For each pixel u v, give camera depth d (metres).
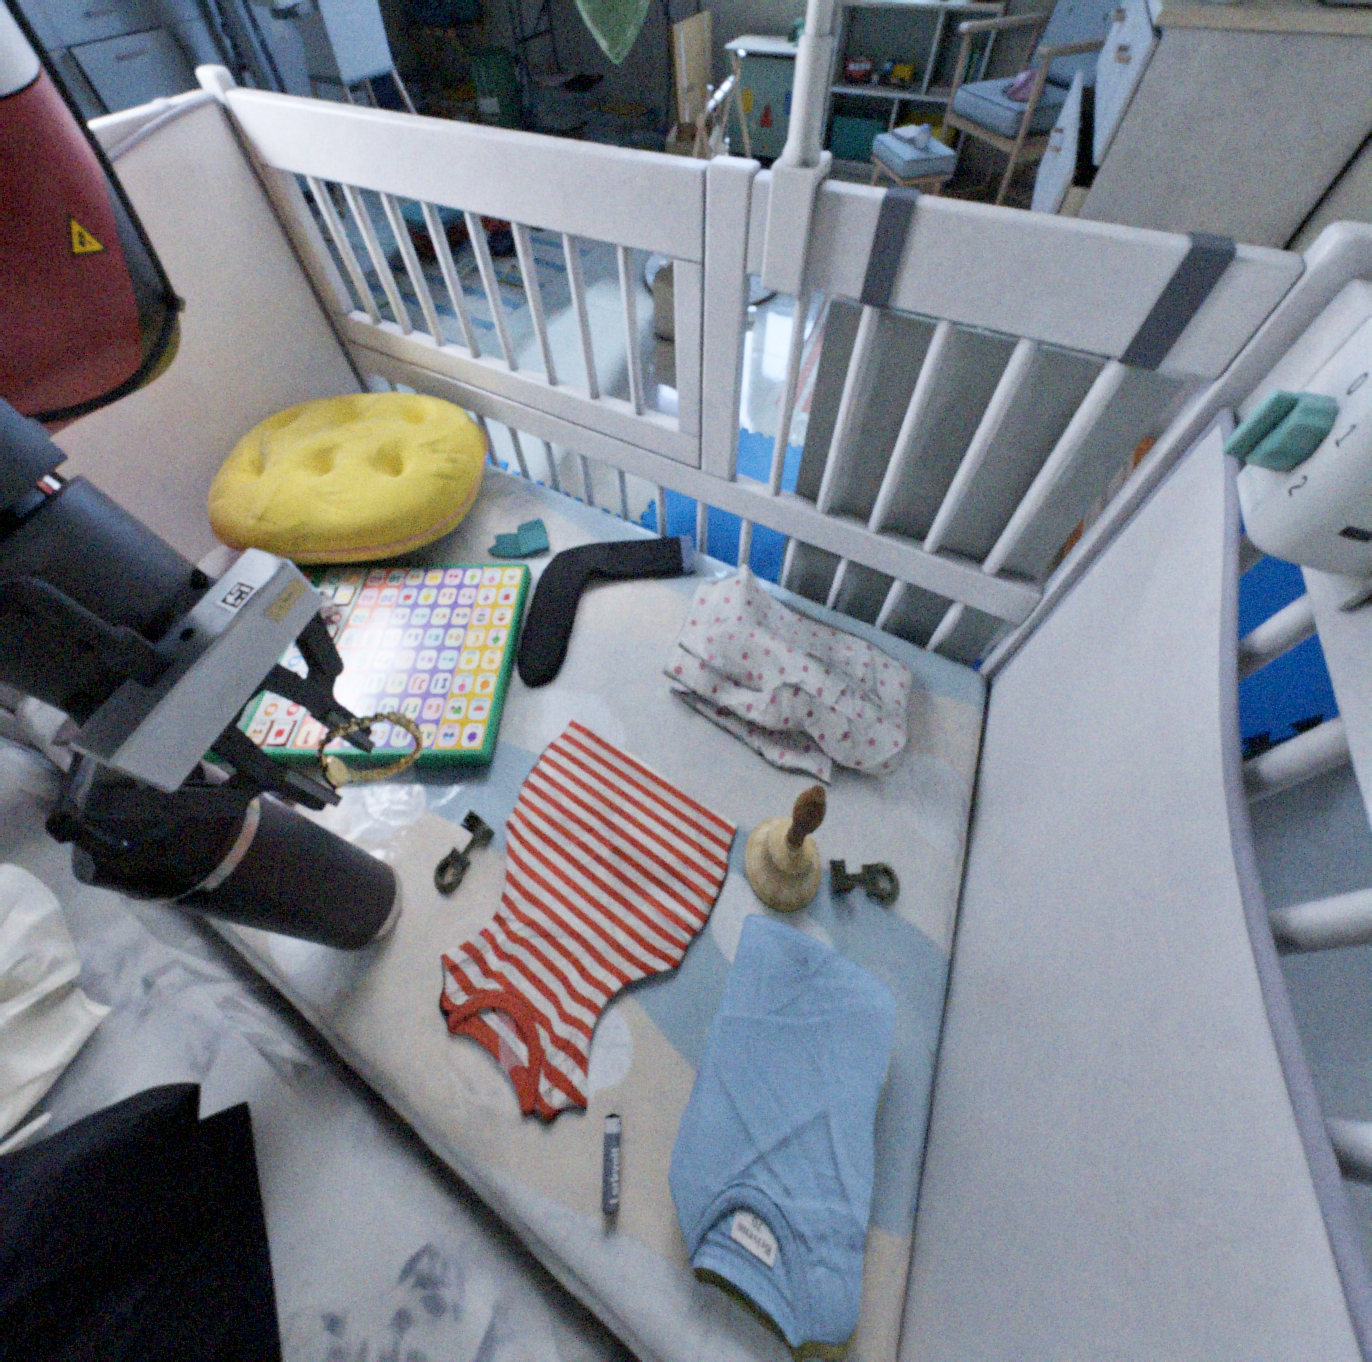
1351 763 0.673
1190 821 0.248
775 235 0.403
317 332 0.784
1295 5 0.994
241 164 0.646
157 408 0.644
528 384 0.672
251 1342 0.309
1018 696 0.501
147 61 2.712
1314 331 0.293
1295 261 0.291
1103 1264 0.217
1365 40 0.952
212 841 0.284
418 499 0.635
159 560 0.210
